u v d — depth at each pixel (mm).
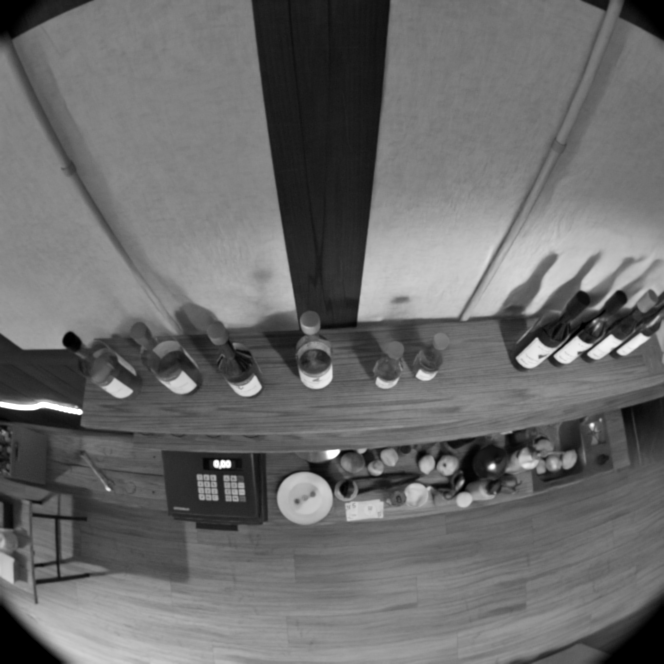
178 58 335
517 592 1790
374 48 347
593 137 438
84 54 295
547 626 1635
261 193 550
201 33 312
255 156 485
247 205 570
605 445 1368
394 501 1180
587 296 617
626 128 409
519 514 2040
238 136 452
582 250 700
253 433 815
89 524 1961
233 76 370
